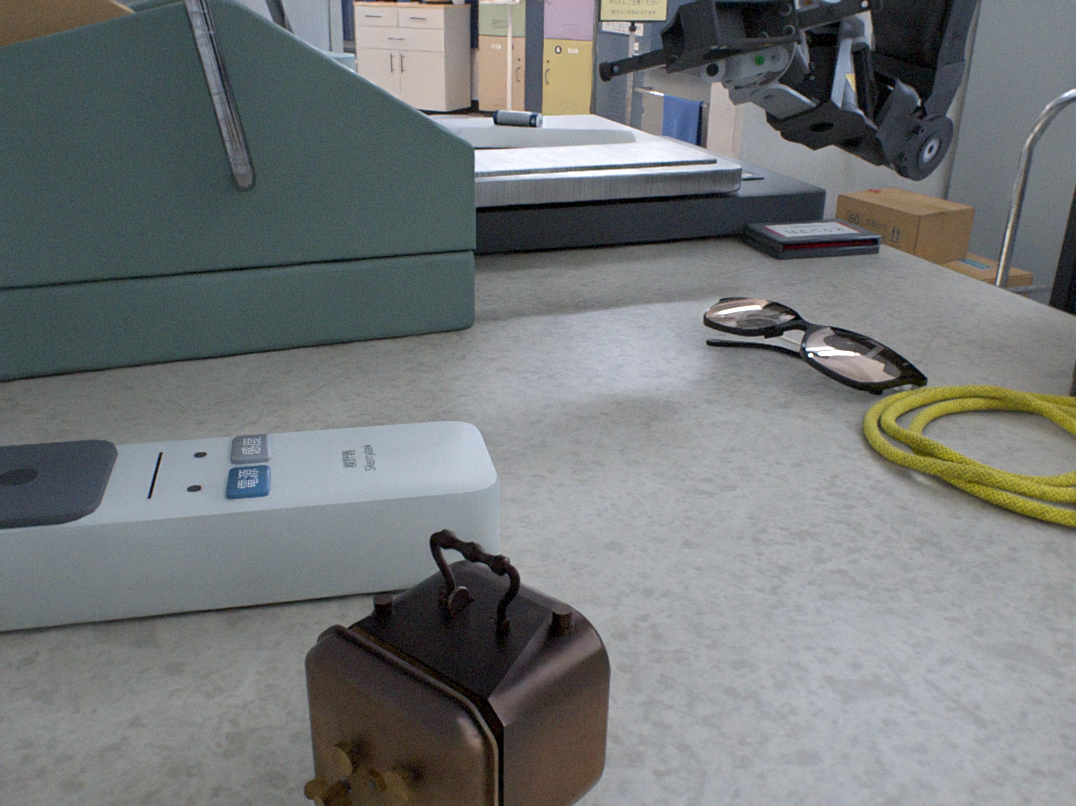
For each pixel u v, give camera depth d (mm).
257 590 351
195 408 517
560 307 680
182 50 513
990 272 2506
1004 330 651
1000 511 430
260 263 568
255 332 582
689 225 836
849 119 775
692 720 308
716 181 824
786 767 290
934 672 330
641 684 323
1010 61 2652
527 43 7266
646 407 527
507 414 516
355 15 7863
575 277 746
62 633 342
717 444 487
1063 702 317
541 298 697
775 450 482
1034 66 2582
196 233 550
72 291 538
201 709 308
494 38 7376
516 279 739
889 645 343
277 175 554
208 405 520
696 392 547
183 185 538
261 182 552
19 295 529
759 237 823
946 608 364
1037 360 601
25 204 513
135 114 516
